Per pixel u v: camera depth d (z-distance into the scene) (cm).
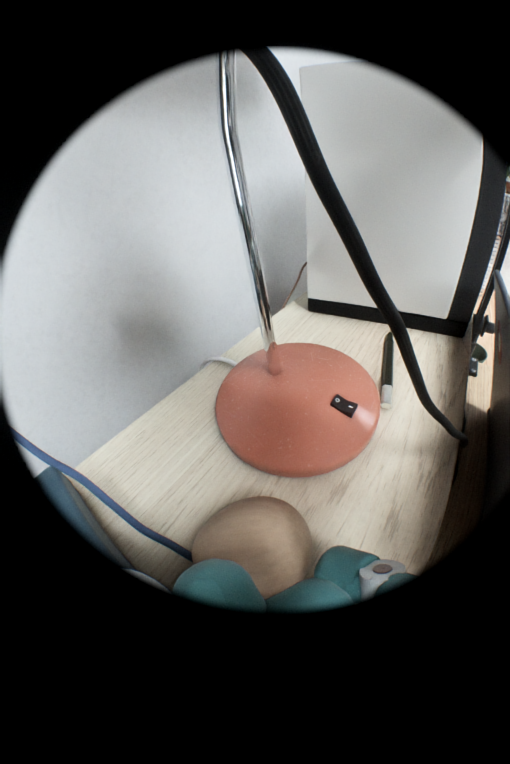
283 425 17.5
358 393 19.7
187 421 20.9
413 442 17.5
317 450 16.1
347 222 6.1
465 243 21.9
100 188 20.0
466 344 26.0
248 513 10.5
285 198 41.7
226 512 11.0
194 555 10.2
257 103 30.7
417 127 18.7
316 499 15.0
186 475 16.9
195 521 14.3
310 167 5.4
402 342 8.5
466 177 19.0
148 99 20.1
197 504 15.2
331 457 15.8
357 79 18.5
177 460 17.9
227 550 9.3
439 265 24.1
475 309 193.8
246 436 17.5
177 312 30.8
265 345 19.7
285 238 44.9
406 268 25.9
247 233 15.2
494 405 27.0
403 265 25.8
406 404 20.4
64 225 18.6
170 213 26.3
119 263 23.5
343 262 28.8
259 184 35.9
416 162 20.3
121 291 24.5
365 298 29.9
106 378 25.4
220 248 33.5
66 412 22.5
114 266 23.2
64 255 19.3
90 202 19.7
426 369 23.6
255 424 18.0
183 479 16.6
